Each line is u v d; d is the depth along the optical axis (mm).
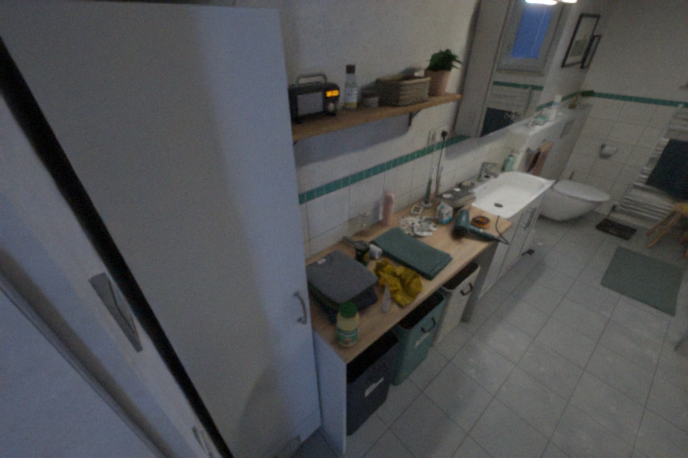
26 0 360
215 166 598
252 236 733
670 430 1597
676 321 2188
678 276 2569
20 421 227
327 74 1073
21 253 195
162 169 537
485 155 2278
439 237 1553
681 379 1828
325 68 1057
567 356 1959
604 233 3126
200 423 900
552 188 3089
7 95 431
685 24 2528
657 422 1630
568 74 2754
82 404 255
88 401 257
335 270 1221
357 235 1571
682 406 1698
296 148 1121
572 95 3083
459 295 1816
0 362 203
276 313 919
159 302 644
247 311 832
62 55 398
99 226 791
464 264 1390
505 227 1628
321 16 967
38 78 393
